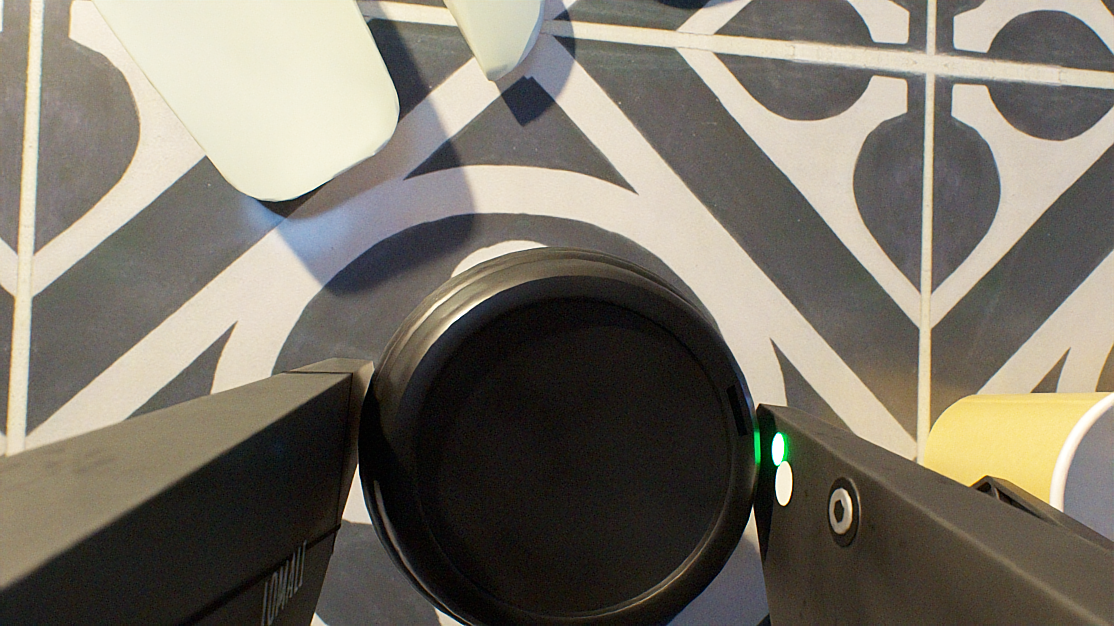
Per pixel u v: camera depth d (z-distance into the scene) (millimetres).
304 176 188
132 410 194
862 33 231
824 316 227
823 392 226
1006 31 239
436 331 103
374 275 205
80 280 193
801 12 228
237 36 188
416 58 208
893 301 231
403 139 207
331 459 99
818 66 228
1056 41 242
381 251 205
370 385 112
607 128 217
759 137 225
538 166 213
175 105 181
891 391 230
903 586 72
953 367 234
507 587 105
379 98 190
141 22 181
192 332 197
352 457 112
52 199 192
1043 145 241
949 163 235
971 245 236
